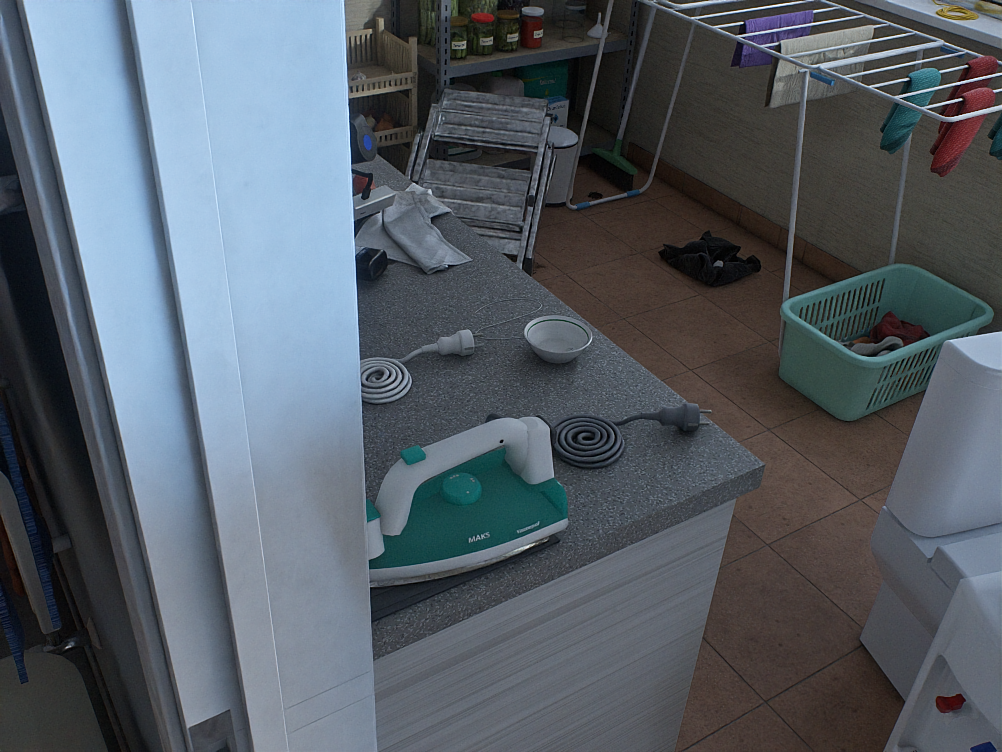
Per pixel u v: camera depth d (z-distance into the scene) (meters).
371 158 1.520
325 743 0.859
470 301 1.579
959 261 3.102
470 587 1.089
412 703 1.133
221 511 0.646
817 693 2.091
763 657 2.162
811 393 2.929
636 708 1.451
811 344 2.856
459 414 1.340
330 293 0.618
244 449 0.629
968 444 1.745
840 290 3.039
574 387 1.402
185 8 0.473
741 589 2.320
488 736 1.263
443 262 1.658
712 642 2.189
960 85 2.719
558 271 3.508
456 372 1.419
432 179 3.536
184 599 0.684
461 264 1.675
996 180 2.922
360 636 0.809
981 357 1.684
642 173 4.229
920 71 2.581
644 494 1.226
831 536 2.478
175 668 0.714
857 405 2.826
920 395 2.990
